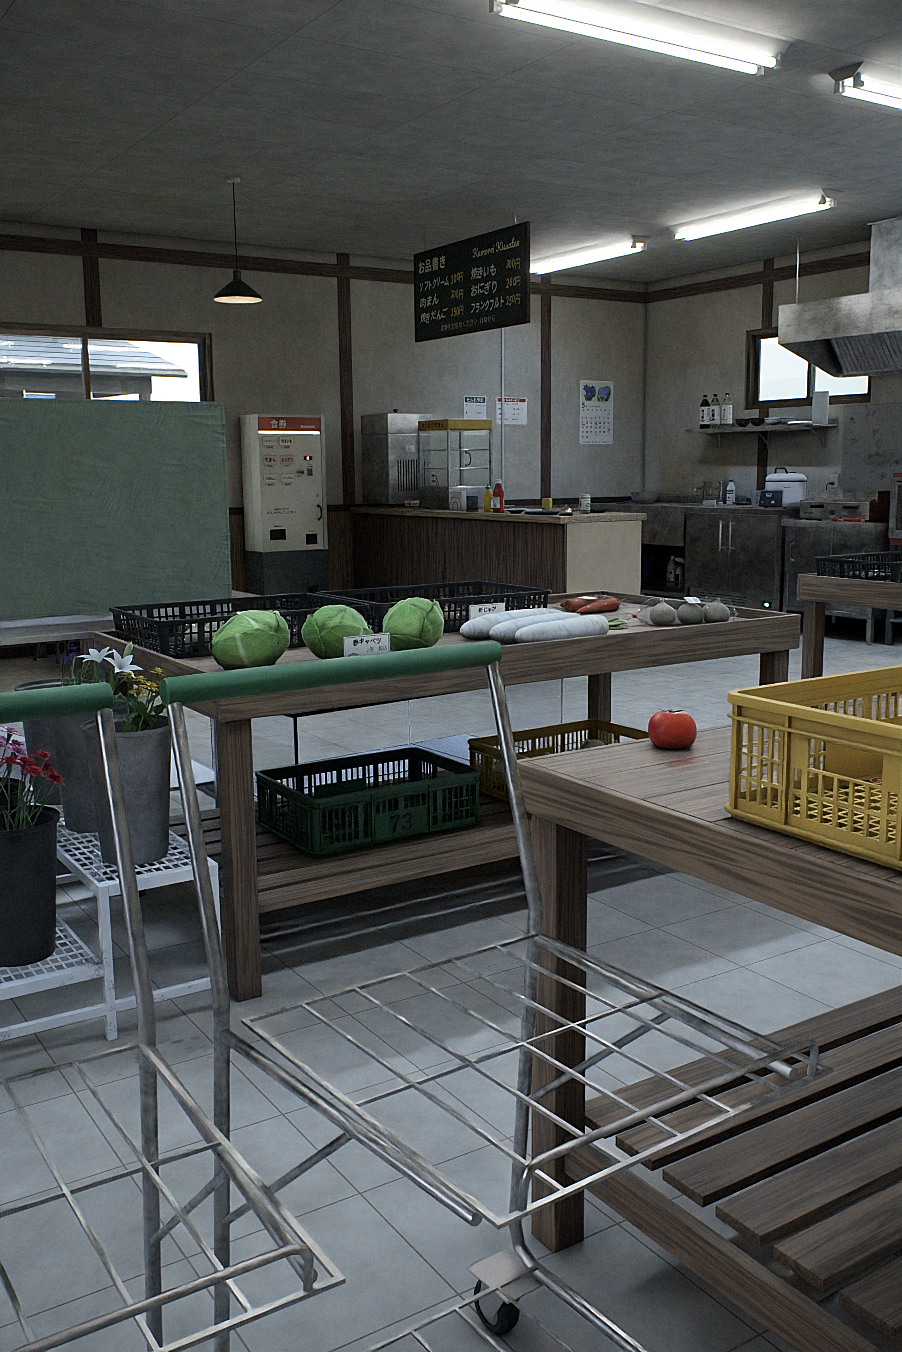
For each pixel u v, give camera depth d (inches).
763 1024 102.42
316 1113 89.01
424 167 245.22
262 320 332.16
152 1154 51.71
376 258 348.26
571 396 392.75
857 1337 55.11
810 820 53.77
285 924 125.99
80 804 112.27
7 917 98.09
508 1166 82.02
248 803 105.44
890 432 329.20
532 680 119.55
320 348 342.64
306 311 338.81
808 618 189.86
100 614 134.79
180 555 138.79
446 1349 65.07
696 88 195.52
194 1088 92.78
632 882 137.61
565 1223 72.96
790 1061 79.88
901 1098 74.44
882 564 177.74
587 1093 91.45
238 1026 103.03
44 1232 75.41
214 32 168.28
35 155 232.84
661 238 324.67
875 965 114.21
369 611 146.45
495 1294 64.92
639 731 150.35
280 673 54.85
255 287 329.78
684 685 260.11
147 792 102.64
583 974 70.97
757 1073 78.22
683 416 394.97
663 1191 79.02
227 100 199.36
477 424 321.64
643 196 273.71
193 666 106.90
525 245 273.33
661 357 400.74
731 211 289.87
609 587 282.07
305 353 340.37
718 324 378.09
